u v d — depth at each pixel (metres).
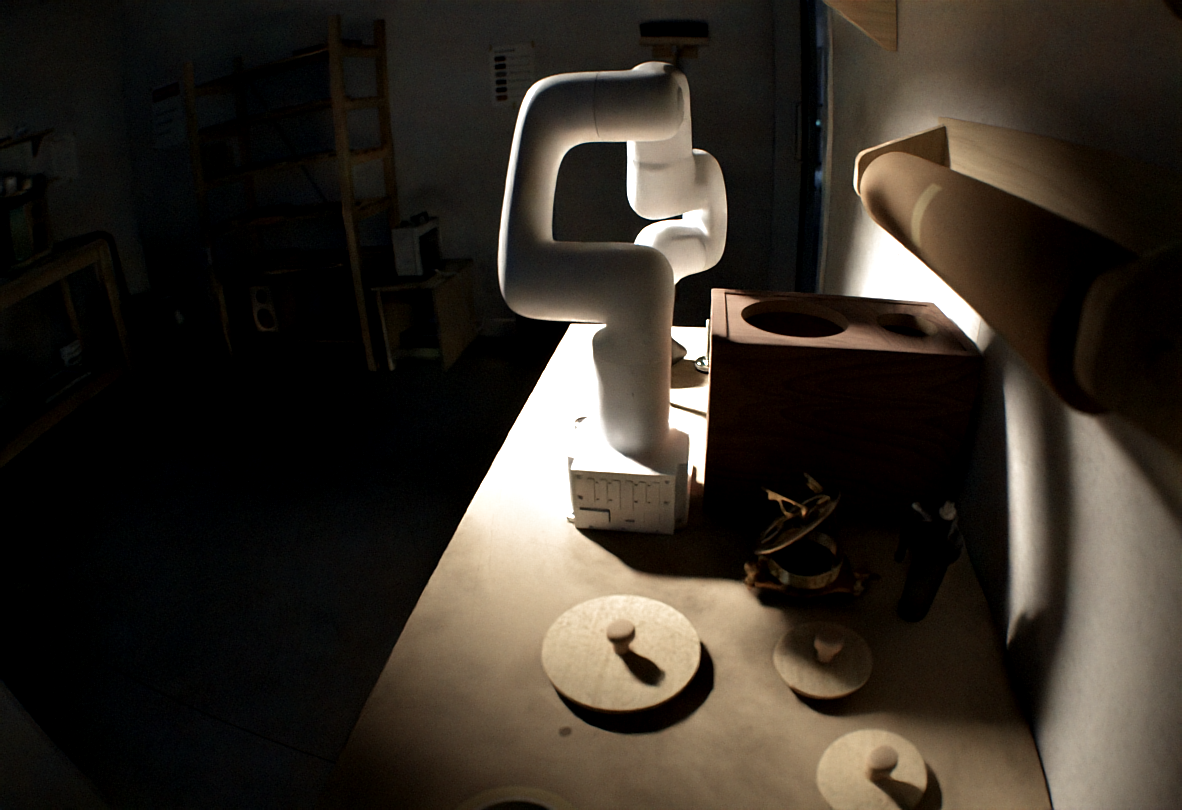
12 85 1.911
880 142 0.969
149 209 3.220
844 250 1.307
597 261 0.588
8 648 1.172
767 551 0.542
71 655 1.230
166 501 1.956
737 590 0.575
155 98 2.859
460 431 2.395
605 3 2.428
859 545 0.618
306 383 2.841
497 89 2.679
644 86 0.588
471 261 3.070
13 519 1.757
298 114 2.843
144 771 0.972
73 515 1.831
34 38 1.942
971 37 0.534
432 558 1.743
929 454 0.612
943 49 0.624
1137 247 0.286
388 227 3.077
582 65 2.581
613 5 2.428
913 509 0.505
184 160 3.036
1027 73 0.428
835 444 0.625
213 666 1.310
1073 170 0.356
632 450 0.657
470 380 2.799
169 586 1.559
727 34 2.418
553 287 0.597
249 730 1.151
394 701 0.461
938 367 0.568
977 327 0.610
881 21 0.785
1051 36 0.368
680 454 0.654
